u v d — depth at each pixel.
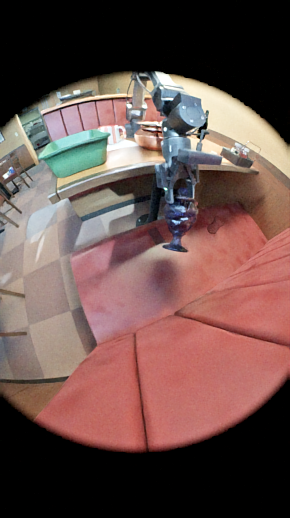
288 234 0.284
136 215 1.167
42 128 3.172
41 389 0.374
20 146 1.519
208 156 0.160
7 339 0.634
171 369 0.109
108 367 0.161
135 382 0.112
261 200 0.489
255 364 0.051
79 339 0.719
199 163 0.169
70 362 0.638
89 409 0.067
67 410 0.063
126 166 0.258
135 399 0.080
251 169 0.370
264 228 0.549
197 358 0.107
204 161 0.168
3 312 0.738
